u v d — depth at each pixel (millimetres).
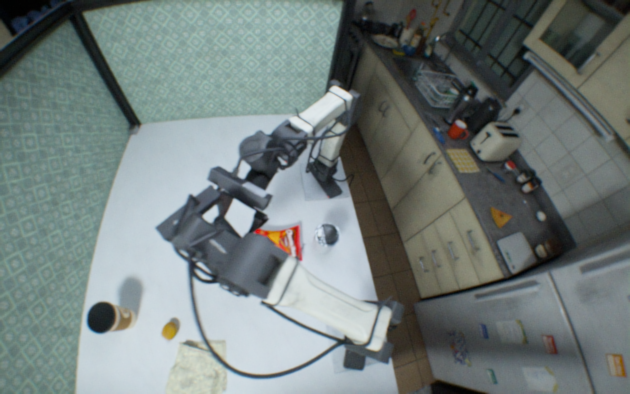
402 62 1772
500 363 829
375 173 2210
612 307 434
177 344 609
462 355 1072
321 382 614
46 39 447
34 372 360
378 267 1733
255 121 1129
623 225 694
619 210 710
